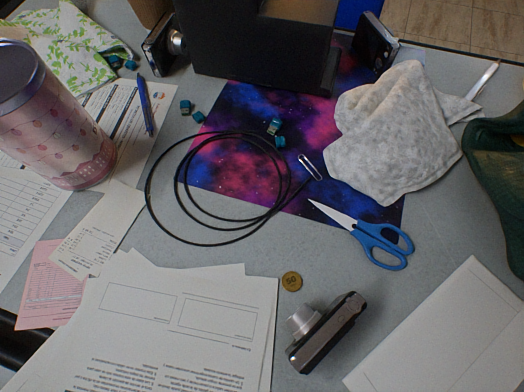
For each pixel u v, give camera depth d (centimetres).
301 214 36.3
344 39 49.7
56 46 45.8
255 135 41.1
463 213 36.1
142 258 34.3
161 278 33.0
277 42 37.5
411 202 36.9
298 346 25.3
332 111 43.2
